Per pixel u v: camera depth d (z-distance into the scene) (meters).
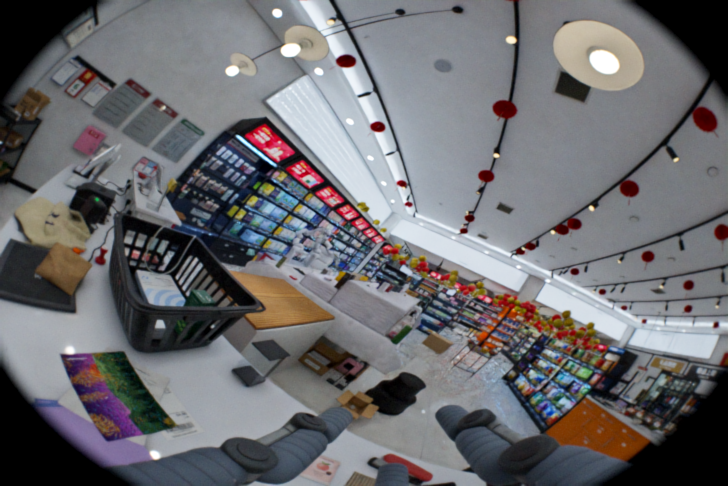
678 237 0.978
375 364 1.370
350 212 4.842
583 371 1.424
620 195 1.548
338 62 1.684
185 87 1.328
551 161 2.005
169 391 0.184
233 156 2.310
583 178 1.845
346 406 1.157
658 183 0.924
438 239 7.602
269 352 0.363
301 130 3.056
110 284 0.311
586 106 0.992
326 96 2.767
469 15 0.688
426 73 1.729
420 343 3.963
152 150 1.553
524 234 4.313
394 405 1.215
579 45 0.122
